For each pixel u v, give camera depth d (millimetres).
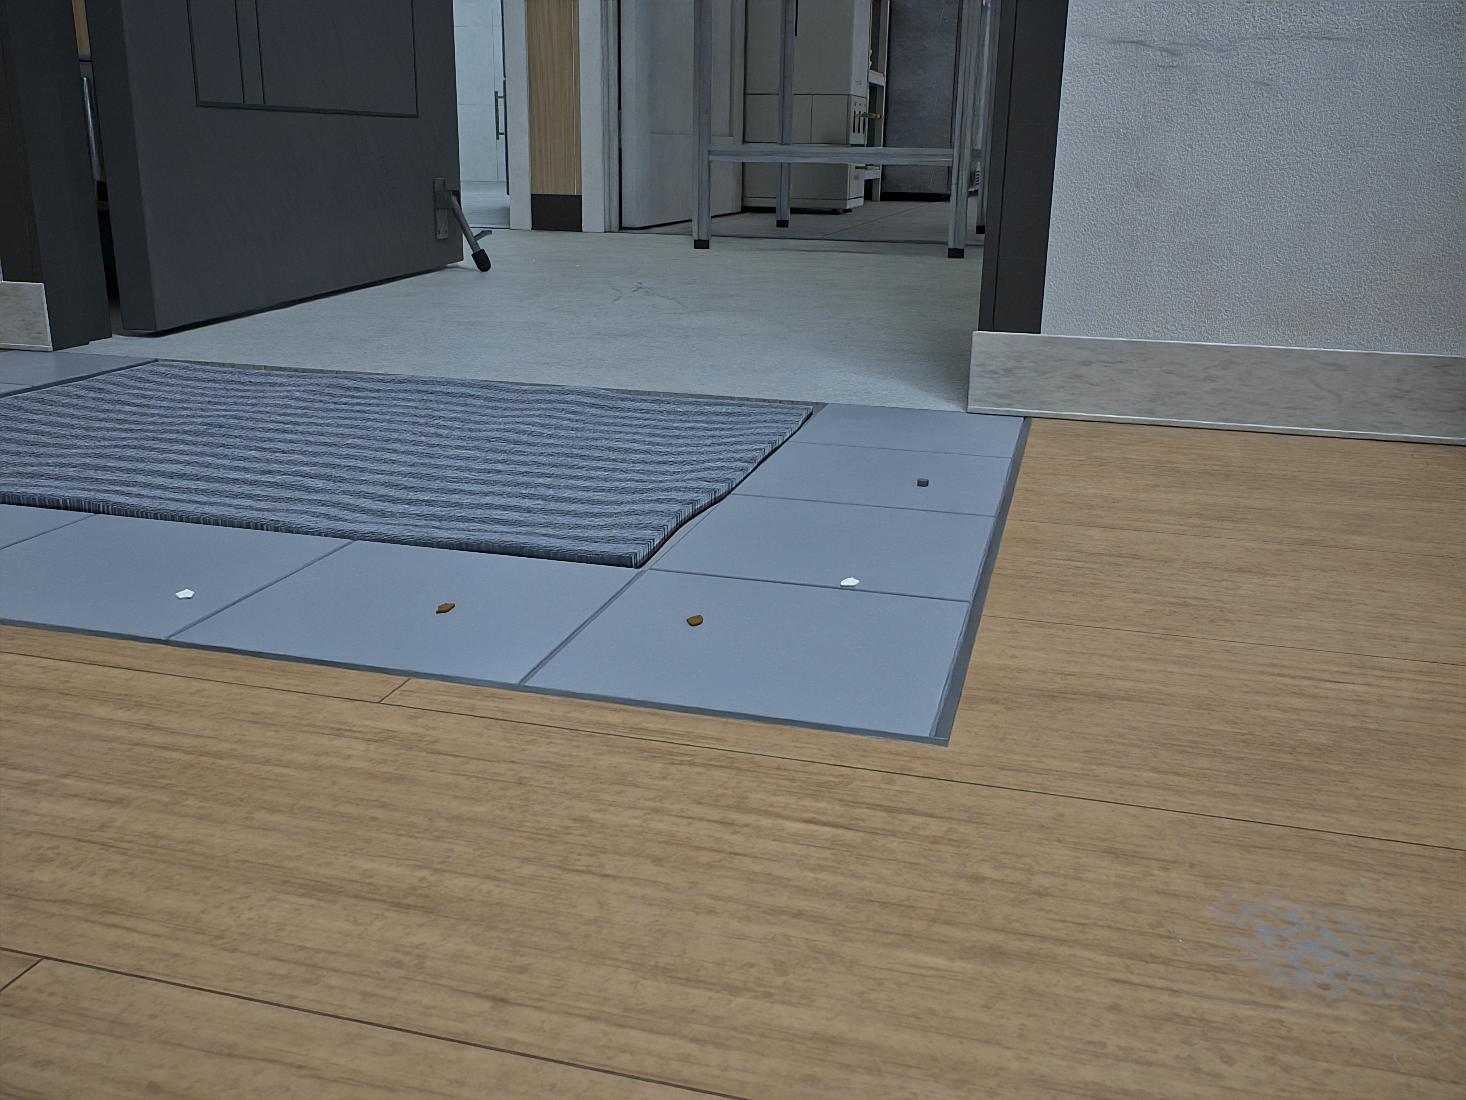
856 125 4323
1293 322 1043
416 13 2094
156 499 825
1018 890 402
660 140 3489
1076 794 463
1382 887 407
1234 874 413
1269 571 713
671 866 412
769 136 4299
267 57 1651
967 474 914
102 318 1444
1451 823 447
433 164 2202
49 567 686
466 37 7038
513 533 767
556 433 1048
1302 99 998
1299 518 818
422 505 835
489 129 7145
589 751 489
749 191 4366
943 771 478
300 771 470
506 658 576
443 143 2239
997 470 927
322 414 1106
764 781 468
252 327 1558
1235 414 1070
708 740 500
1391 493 882
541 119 3258
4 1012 339
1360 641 613
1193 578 699
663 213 3568
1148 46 1016
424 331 1550
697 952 369
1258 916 391
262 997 346
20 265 1345
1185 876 412
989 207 1080
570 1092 313
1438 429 1033
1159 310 1067
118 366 1282
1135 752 496
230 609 629
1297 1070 325
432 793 456
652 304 1846
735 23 4034
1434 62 969
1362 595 677
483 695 537
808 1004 347
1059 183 1060
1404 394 1032
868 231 3517
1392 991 357
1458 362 1016
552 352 1412
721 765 480
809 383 1254
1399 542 771
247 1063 321
